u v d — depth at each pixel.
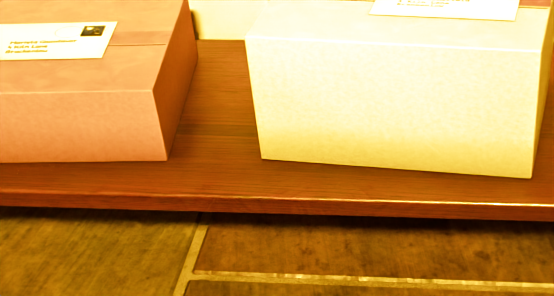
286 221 1.116
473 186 0.883
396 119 0.872
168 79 0.948
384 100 0.861
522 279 1.021
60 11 1.016
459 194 0.875
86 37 0.968
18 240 1.117
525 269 1.033
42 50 0.953
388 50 0.828
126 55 0.938
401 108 0.863
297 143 0.911
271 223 1.115
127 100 0.895
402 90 0.851
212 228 1.114
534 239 1.068
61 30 0.982
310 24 0.857
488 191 0.876
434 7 0.866
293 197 0.886
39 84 0.906
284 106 0.887
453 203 0.868
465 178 0.892
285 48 0.847
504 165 0.881
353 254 1.066
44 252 1.098
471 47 0.812
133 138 0.923
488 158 0.880
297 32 0.847
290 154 0.922
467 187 0.882
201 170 0.925
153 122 0.910
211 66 1.070
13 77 0.918
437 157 0.890
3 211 1.160
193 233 1.112
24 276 1.069
